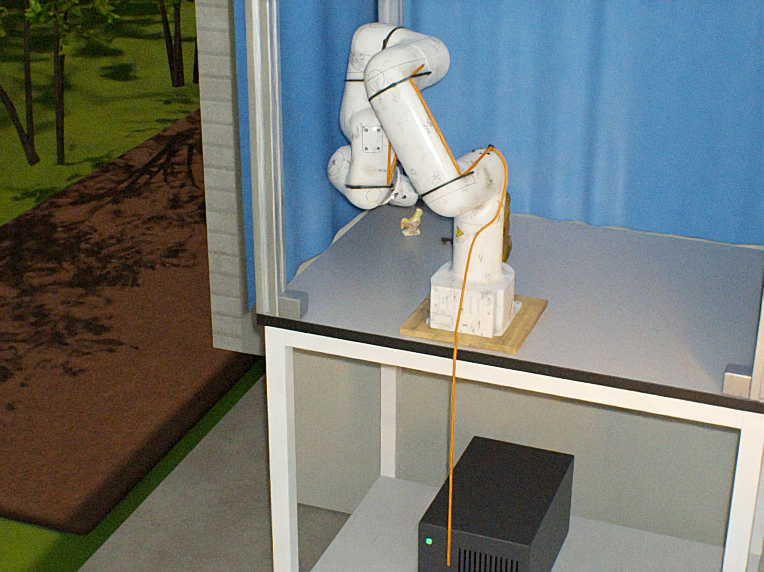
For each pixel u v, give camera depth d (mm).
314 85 2344
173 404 4179
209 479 3388
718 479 2868
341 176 2213
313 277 2383
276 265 2198
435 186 2011
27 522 3636
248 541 3143
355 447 3168
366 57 2116
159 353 4497
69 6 4666
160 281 5038
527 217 2655
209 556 3088
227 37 3732
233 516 3237
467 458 2688
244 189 2173
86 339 4591
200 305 4845
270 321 2243
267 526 3200
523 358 2099
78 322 4713
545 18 2503
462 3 2552
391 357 2194
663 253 2489
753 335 2176
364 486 3203
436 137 2001
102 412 4131
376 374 3067
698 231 2556
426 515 2503
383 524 2801
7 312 4785
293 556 2456
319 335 2218
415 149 2005
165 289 4972
